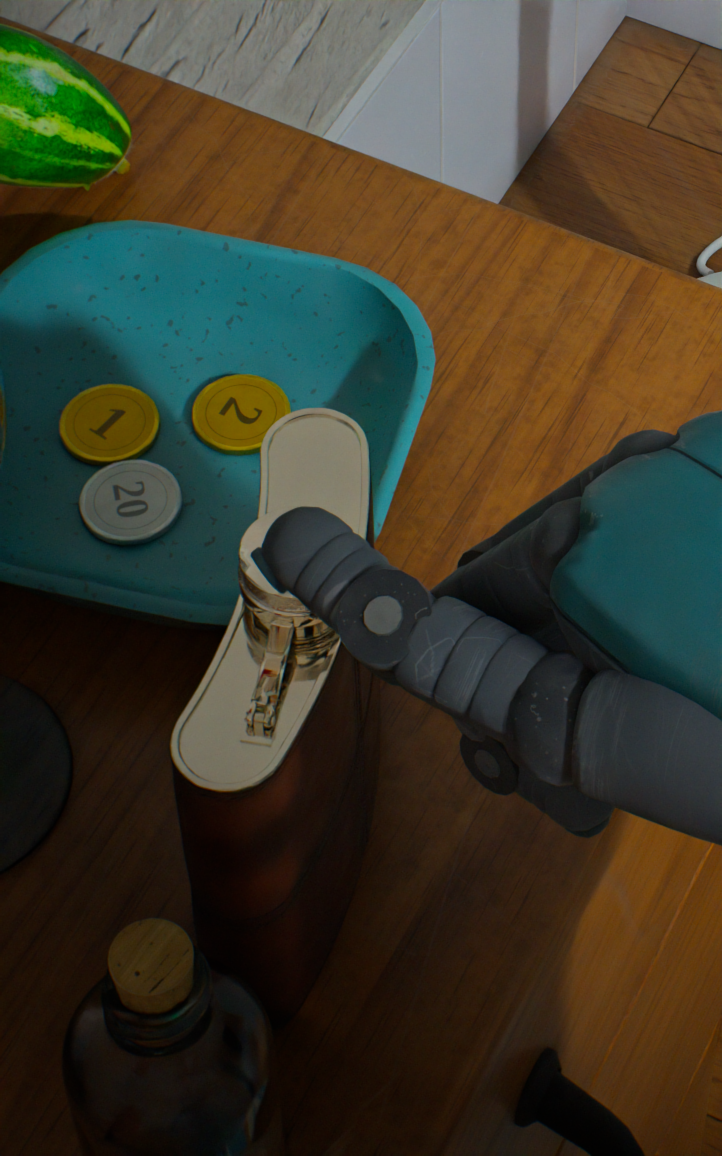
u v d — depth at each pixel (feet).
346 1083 1.958
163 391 2.317
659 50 6.521
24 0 3.909
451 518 2.278
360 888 2.056
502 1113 2.259
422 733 2.145
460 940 2.035
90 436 2.273
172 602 2.104
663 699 1.501
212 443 2.277
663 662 1.499
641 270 2.467
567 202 6.190
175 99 2.561
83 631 2.183
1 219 2.452
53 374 2.310
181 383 2.323
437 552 2.256
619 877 2.383
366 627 1.567
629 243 6.124
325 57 5.009
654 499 1.540
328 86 5.070
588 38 6.364
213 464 2.272
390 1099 1.952
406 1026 1.989
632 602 1.508
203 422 2.290
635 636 1.506
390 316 2.315
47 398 2.297
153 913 2.031
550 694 1.532
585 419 2.355
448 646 1.555
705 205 6.214
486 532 2.272
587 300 2.440
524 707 1.531
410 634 1.562
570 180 6.234
